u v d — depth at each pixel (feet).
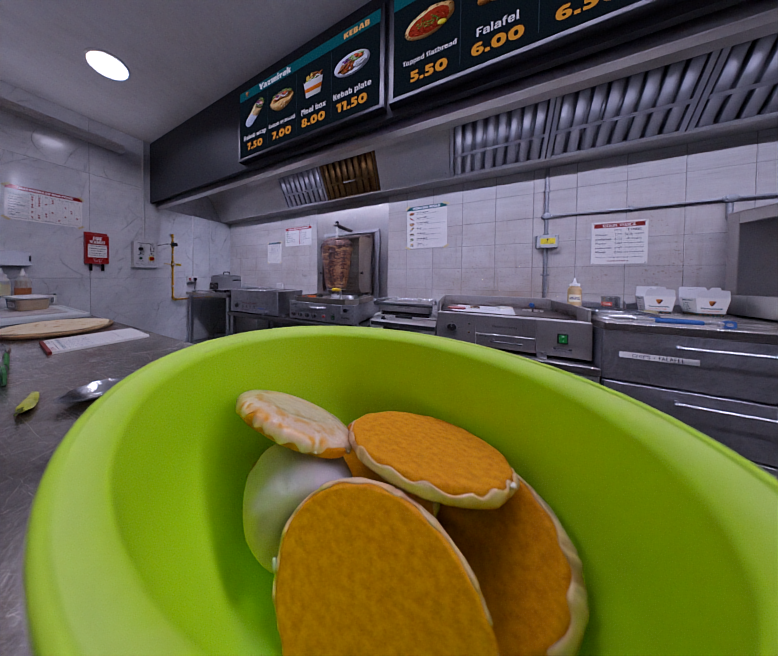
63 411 1.051
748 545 0.168
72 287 6.565
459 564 0.313
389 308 5.657
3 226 5.558
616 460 0.310
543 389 0.428
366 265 6.891
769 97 3.453
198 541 0.440
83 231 6.730
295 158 4.976
